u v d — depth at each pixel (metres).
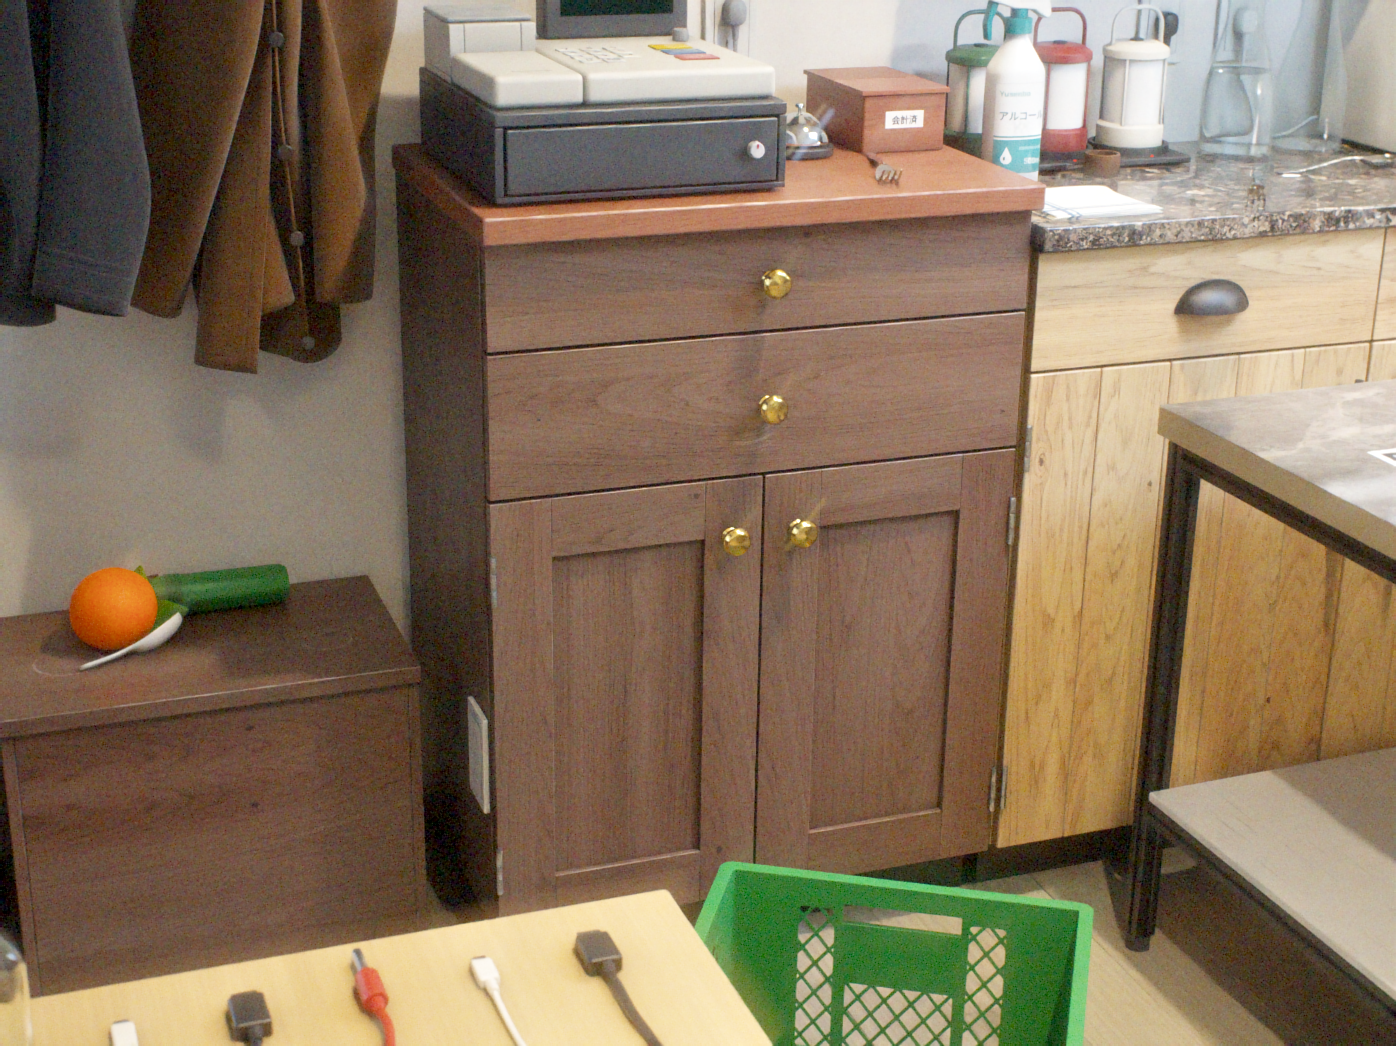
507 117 2.200
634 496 2.370
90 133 2.212
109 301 2.241
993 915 2.300
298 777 2.465
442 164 2.457
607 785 2.492
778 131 2.311
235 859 2.472
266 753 2.441
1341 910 2.309
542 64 2.292
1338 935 2.260
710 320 2.331
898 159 2.528
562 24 2.473
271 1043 1.130
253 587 2.595
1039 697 2.660
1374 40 2.857
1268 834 2.468
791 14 2.702
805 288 2.358
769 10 2.690
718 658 2.478
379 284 2.632
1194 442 2.371
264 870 2.490
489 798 2.455
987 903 2.296
